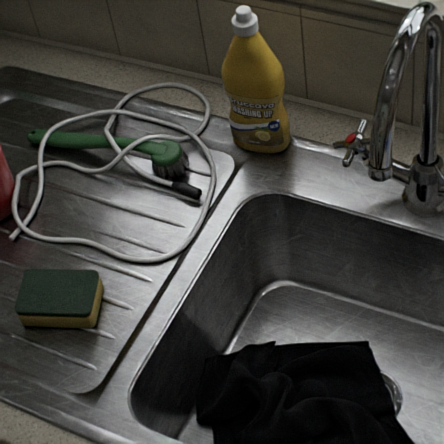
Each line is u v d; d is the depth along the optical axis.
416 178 1.105
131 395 1.034
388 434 1.138
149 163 1.260
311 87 1.268
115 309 1.111
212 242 1.151
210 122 1.287
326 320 1.264
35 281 1.109
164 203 1.210
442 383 1.179
